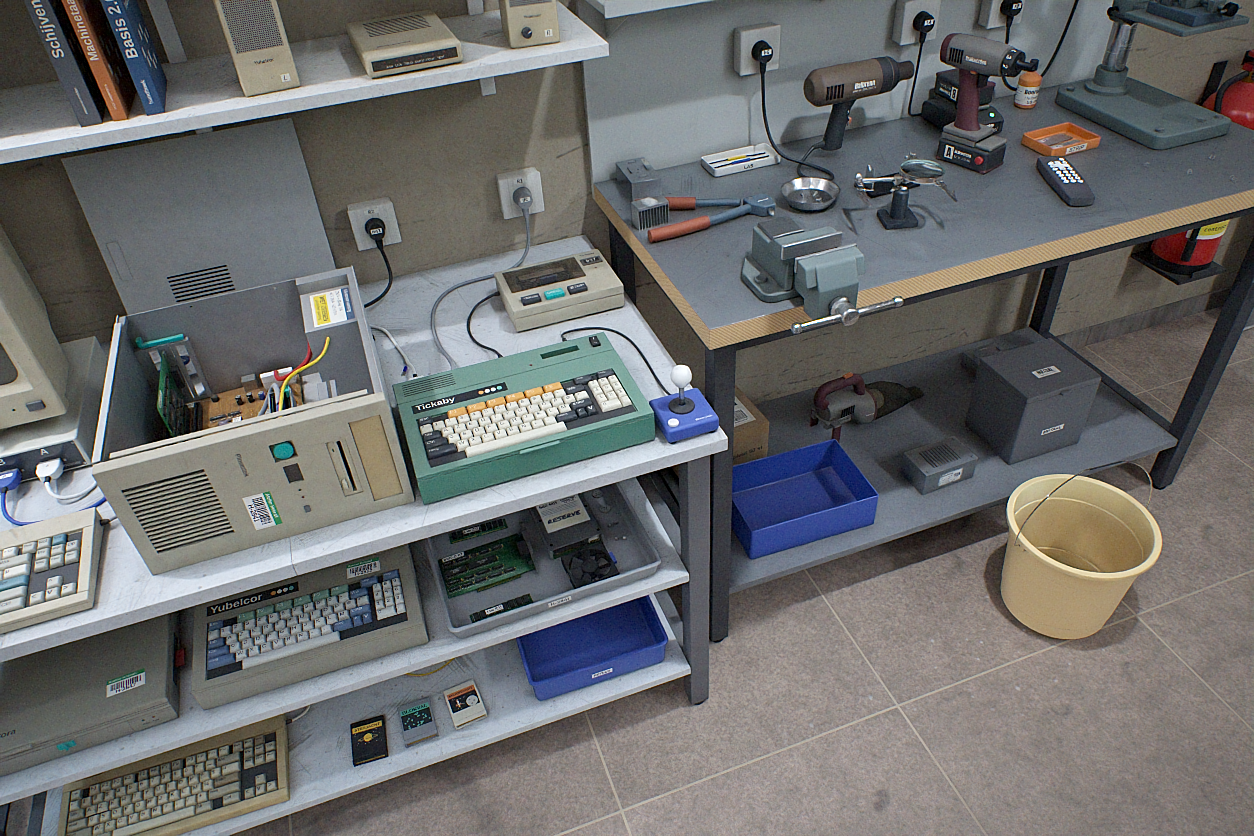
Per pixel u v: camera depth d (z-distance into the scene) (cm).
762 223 146.6
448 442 131.4
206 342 145.9
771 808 166.9
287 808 156.9
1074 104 192.6
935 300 238.2
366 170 166.2
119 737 137.6
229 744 164.1
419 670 177.3
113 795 157.4
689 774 173.0
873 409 218.1
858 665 189.5
